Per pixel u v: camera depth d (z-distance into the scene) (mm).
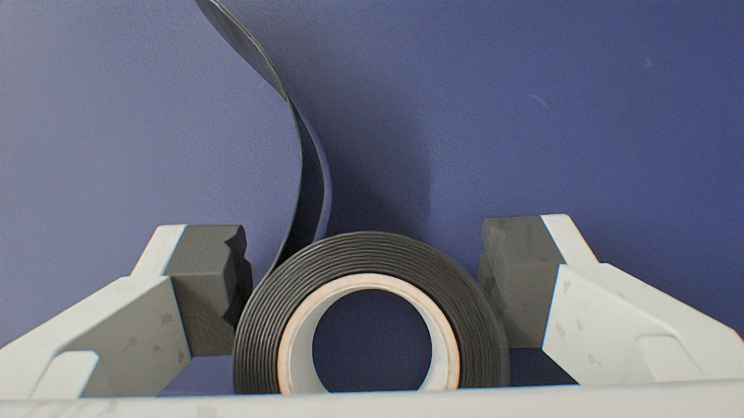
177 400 53
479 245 115
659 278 113
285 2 125
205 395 113
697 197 115
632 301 75
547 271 85
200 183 119
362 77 122
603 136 118
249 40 96
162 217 119
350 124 120
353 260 88
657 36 121
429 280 87
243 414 51
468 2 124
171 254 89
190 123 122
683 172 116
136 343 81
